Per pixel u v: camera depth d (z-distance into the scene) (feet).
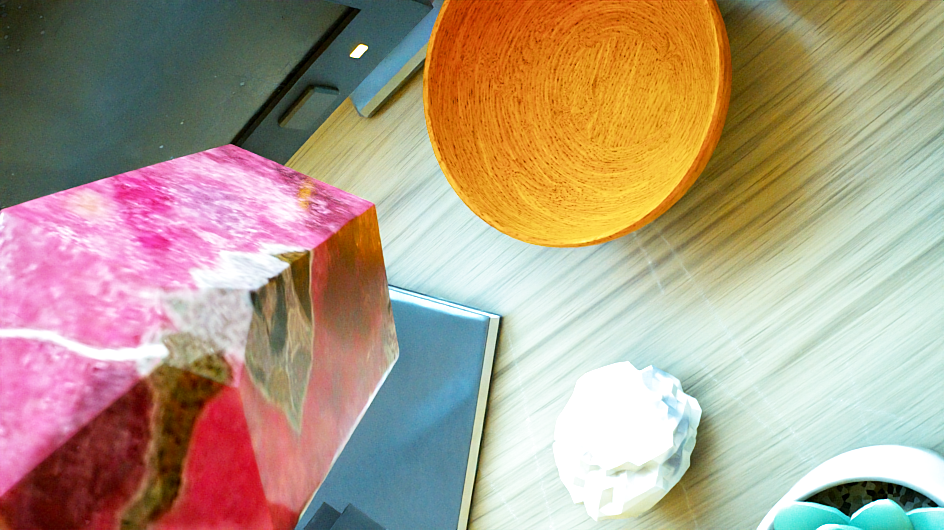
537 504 1.278
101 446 0.226
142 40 0.467
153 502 0.236
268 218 0.346
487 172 1.171
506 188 1.164
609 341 1.209
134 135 0.536
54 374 0.228
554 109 1.207
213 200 0.340
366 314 0.396
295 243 0.330
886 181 0.992
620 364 1.136
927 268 0.966
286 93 0.575
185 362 0.241
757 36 1.078
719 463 1.121
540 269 1.268
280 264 0.303
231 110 0.568
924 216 0.967
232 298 0.265
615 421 1.060
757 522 1.090
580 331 1.234
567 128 1.200
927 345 0.967
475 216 1.328
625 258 1.193
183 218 0.307
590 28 1.172
